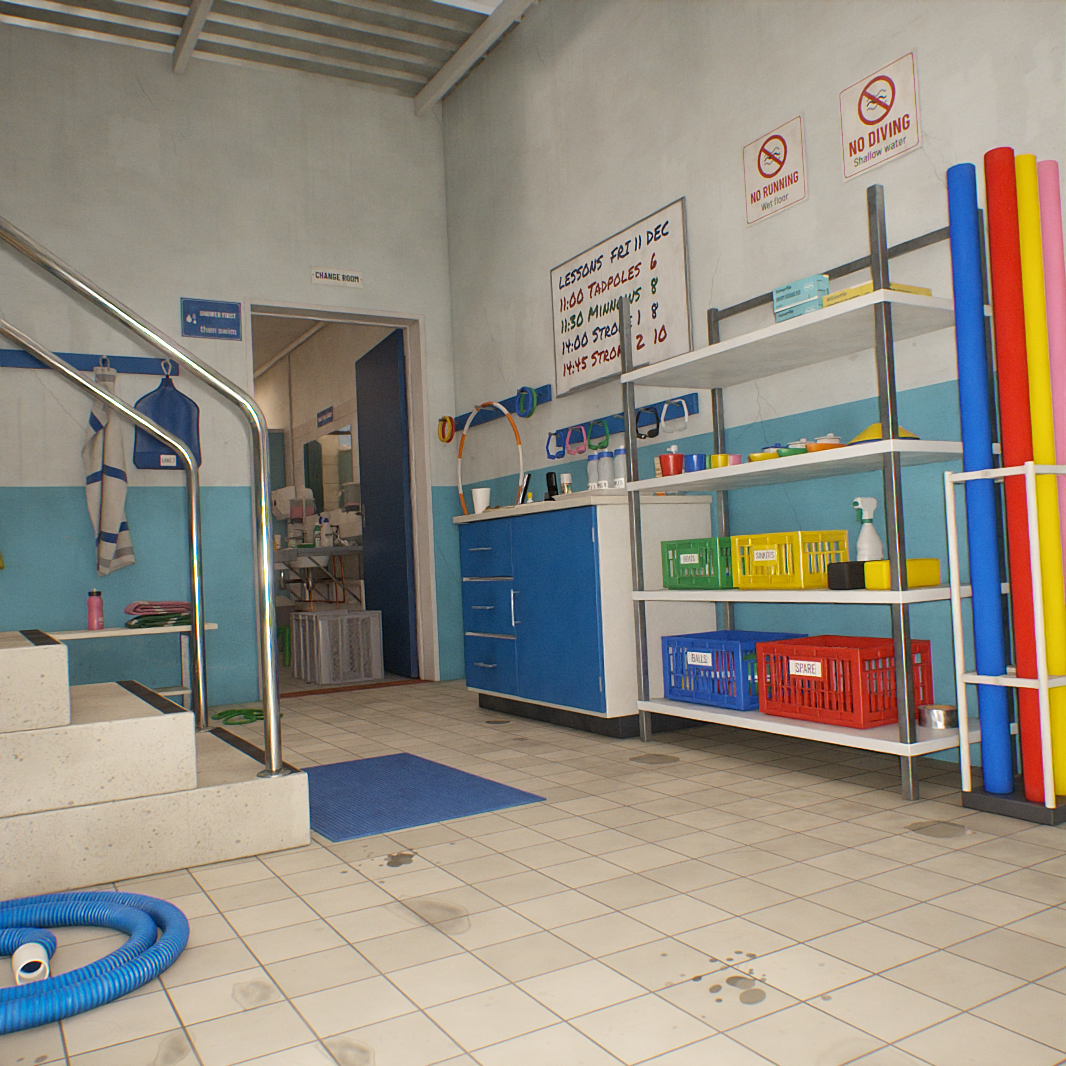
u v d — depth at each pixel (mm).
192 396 4847
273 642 2253
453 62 5093
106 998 1432
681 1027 1295
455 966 1530
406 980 1486
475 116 5270
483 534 4129
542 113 4666
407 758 3227
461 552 4318
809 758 2947
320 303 5207
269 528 2262
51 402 4523
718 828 2237
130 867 2053
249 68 5074
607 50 4187
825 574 2871
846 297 2609
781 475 3013
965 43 2697
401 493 5680
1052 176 2301
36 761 1974
